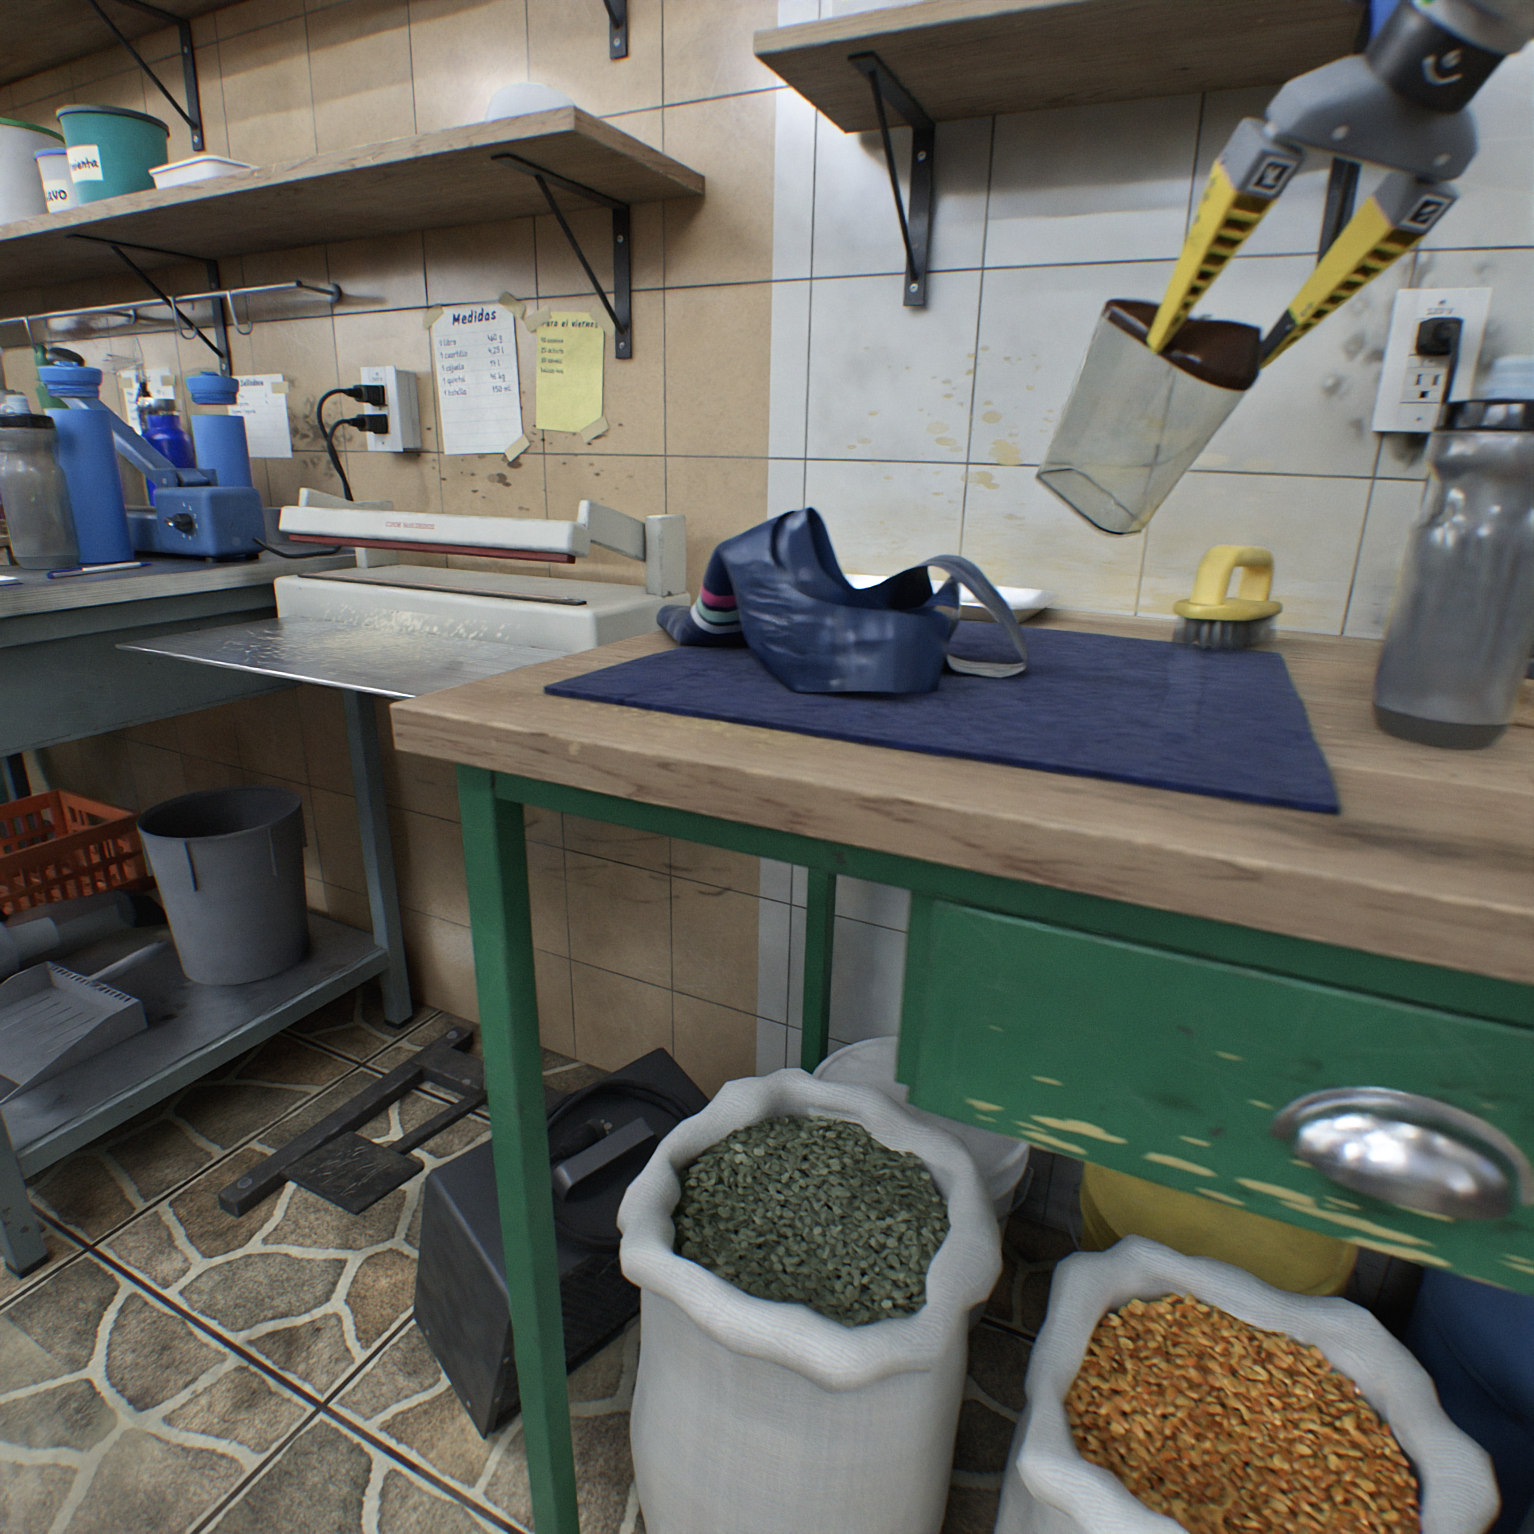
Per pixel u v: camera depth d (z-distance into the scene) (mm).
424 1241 928
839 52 769
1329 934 354
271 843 1427
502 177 1002
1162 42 725
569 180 1007
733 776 458
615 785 493
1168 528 949
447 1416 971
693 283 1103
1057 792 431
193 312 1498
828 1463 680
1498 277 775
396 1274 1145
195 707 1247
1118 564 980
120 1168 1294
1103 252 905
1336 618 903
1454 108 411
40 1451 908
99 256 1401
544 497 1285
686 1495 740
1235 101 823
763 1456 692
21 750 1059
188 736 1833
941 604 622
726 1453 707
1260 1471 647
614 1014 1505
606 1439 954
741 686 597
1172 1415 666
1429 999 368
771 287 1063
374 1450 932
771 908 1306
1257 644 824
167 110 1404
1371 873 350
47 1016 1353
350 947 1587
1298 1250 879
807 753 479
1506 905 326
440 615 1096
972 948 455
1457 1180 361
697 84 1034
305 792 1709
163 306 1527
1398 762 489
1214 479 918
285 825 1454
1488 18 374
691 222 1083
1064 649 748
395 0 1174
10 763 2051
